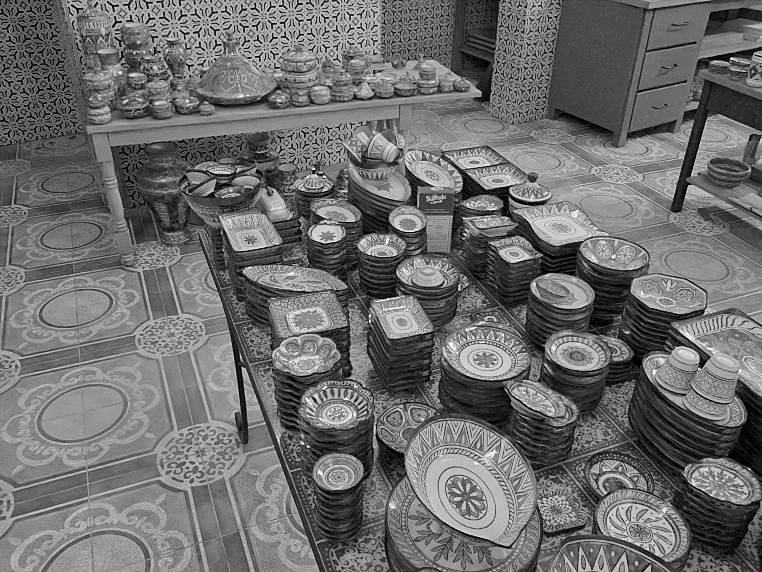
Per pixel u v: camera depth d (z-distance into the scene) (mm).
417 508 1017
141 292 2894
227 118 2832
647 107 4304
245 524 1919
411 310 1348
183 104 2789
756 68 2998
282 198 1834
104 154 2762
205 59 3387
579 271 1542
